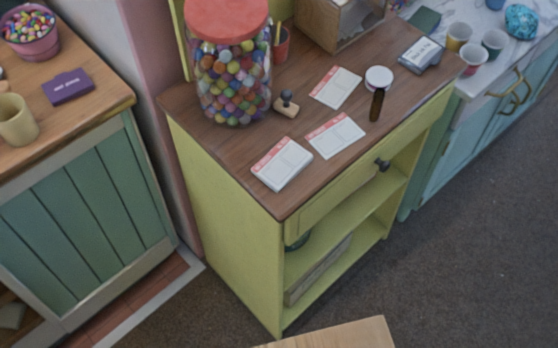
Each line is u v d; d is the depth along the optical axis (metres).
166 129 1.301
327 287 1.807
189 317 1.832
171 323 1.821
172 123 1.226
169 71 1.175
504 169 2.153
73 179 1.268
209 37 0.913
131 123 1.277
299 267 1.461
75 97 1.153
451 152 1.681
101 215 1.439
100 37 1.207
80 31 1.310
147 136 1.432
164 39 1.103
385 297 1.871
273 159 1.058
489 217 2.039
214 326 1.815
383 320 0.839
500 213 2.048
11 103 1.074
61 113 1.134
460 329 1.815
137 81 1.190
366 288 1.887
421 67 1.184
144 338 1.795
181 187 1.526
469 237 1.994
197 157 1.235
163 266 1.928
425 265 1.935
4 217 1.191
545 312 1.848
